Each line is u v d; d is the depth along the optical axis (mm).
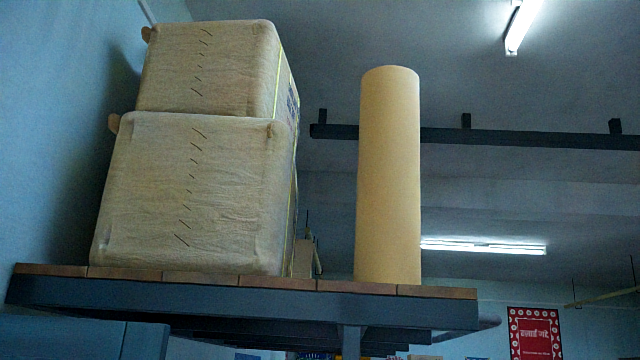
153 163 1087
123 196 1063
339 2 1829
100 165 1303
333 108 2575
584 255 5133
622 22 1832
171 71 1243
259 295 935
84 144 1222
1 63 925
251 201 1060
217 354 2577
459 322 902
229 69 1222
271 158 1099
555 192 3274
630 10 1772
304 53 2140
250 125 1127
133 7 1454
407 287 928
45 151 1068
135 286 952
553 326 6492
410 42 2022
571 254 5128
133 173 1081
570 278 6283
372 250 996
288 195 1161
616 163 2984
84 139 1221
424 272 6522
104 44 1297
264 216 1051
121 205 1056
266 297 933
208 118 1135
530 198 3267
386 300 921
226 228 1038
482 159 3053
